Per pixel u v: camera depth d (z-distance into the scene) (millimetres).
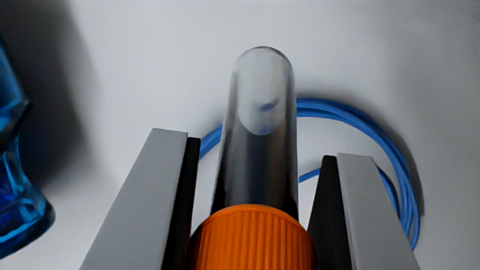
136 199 87
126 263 76
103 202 247
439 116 257
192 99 245
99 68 239
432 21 251
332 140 253
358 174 100
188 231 98
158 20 239
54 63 237
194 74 244
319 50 248
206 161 249
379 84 252
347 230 90
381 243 86
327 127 252
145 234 81
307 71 248
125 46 239
